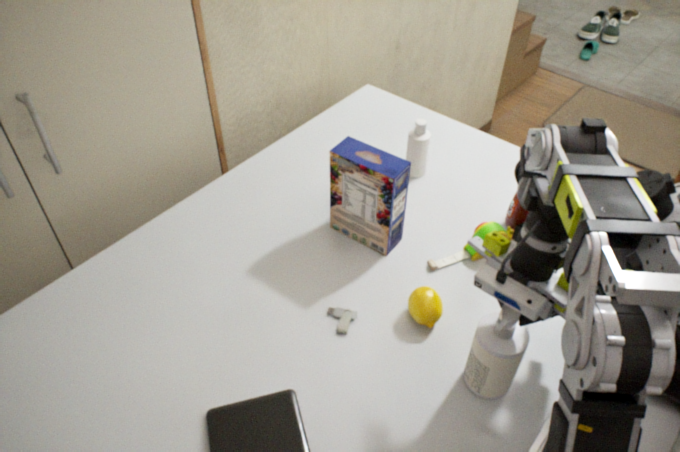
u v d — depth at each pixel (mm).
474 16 2086
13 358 927
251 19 1280
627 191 540
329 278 1060
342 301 1020
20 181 1040
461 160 1332
